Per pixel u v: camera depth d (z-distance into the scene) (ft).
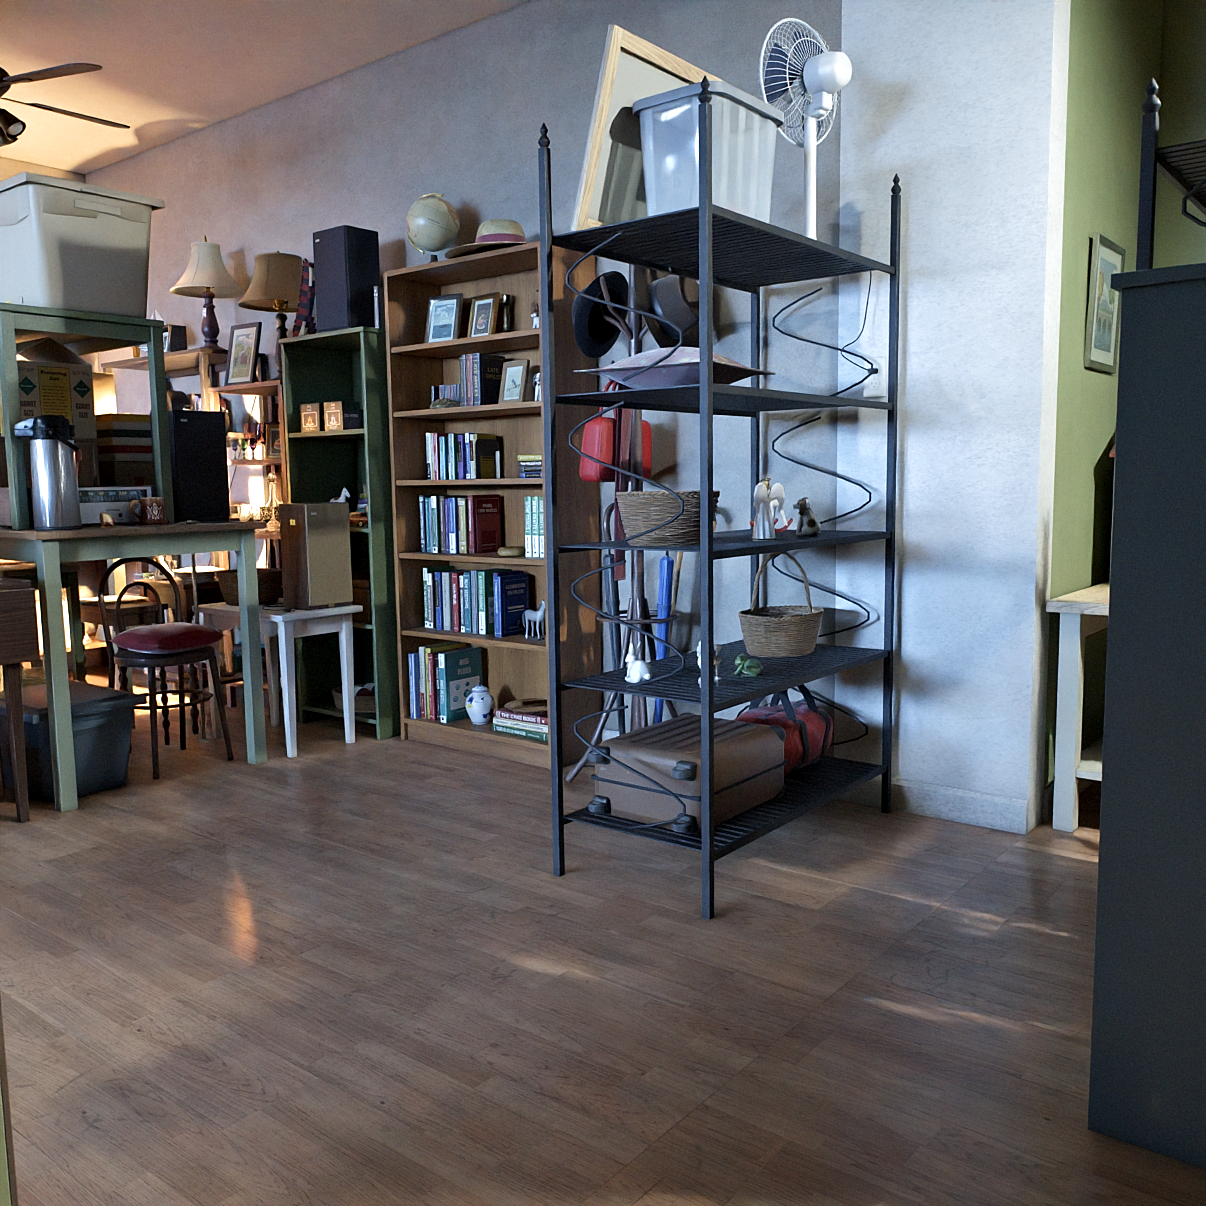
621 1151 5.347
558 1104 5.757
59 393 12.618
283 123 15.714
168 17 12.938
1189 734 4.988
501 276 13.256
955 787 10.363
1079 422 10.481
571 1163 5.259
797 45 9.602
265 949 7.728
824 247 8.919
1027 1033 6.416
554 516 8.720
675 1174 5.164
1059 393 9.918
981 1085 5.877
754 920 8.109
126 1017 6.768
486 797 11.361
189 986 7.175
